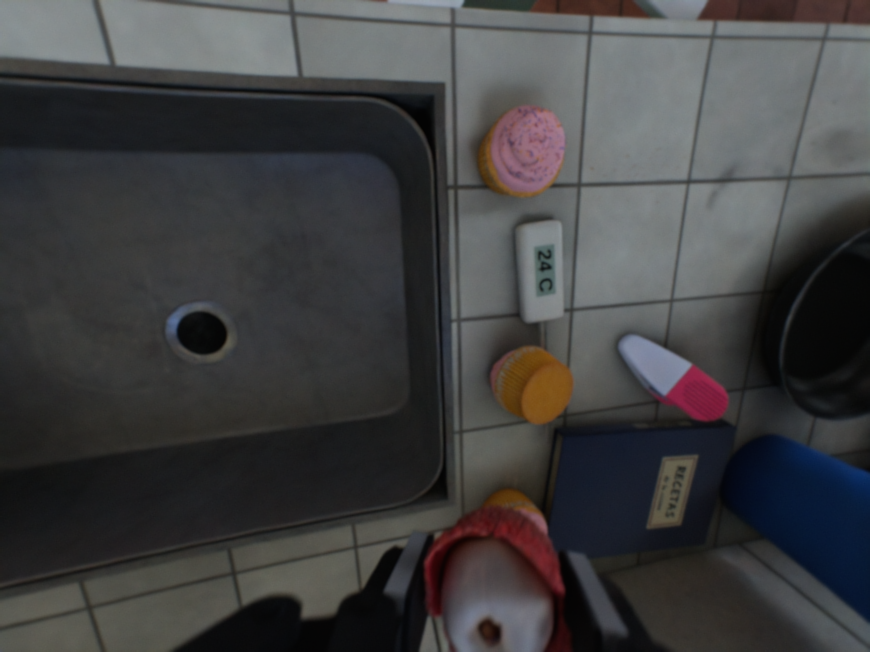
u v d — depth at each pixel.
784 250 0.380
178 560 0.327
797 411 0.444
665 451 0.393
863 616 0.326
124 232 0.409
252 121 0.304
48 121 0.297
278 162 0.423
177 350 0.449
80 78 0.233
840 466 0.383
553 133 0.248
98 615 0.324
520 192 0.276
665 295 0.365
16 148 0.373
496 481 0.378
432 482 0.362
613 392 0.381
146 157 0.397
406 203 0.417
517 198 0.309
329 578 0.365
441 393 0.340
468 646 0.087
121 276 0.419
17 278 0.401
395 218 0.466
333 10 0.250
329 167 0.435
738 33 0.313
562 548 0.397
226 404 0.480
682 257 0.358
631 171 0.324
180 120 0.297
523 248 0.304
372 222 0.461
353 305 0.482
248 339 0.465
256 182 0.423
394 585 0.087
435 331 0.325
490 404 0.354
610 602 0.086
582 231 0.329
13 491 0.408
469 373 0.341
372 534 0.363
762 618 0.398
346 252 0.464
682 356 0.388
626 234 0.339
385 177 0.451
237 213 0.427
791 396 0.377
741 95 0.328
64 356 0.428
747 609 0.407
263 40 0.246
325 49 0.255
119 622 0.330
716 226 0.357
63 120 0.294
